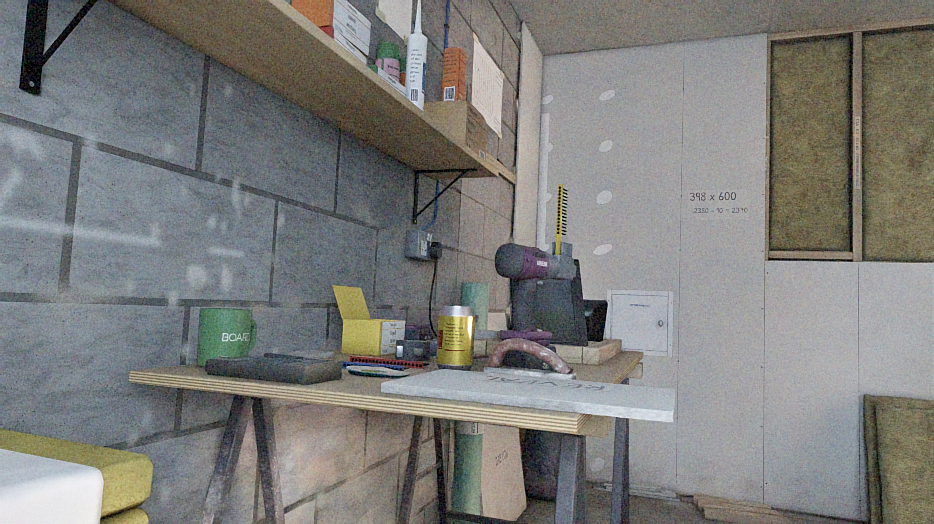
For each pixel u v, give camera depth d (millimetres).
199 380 846
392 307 1794
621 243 3277
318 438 1434
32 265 798
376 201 1684
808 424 2905
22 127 784
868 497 2800
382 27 1702
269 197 1251
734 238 3087
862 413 2835
